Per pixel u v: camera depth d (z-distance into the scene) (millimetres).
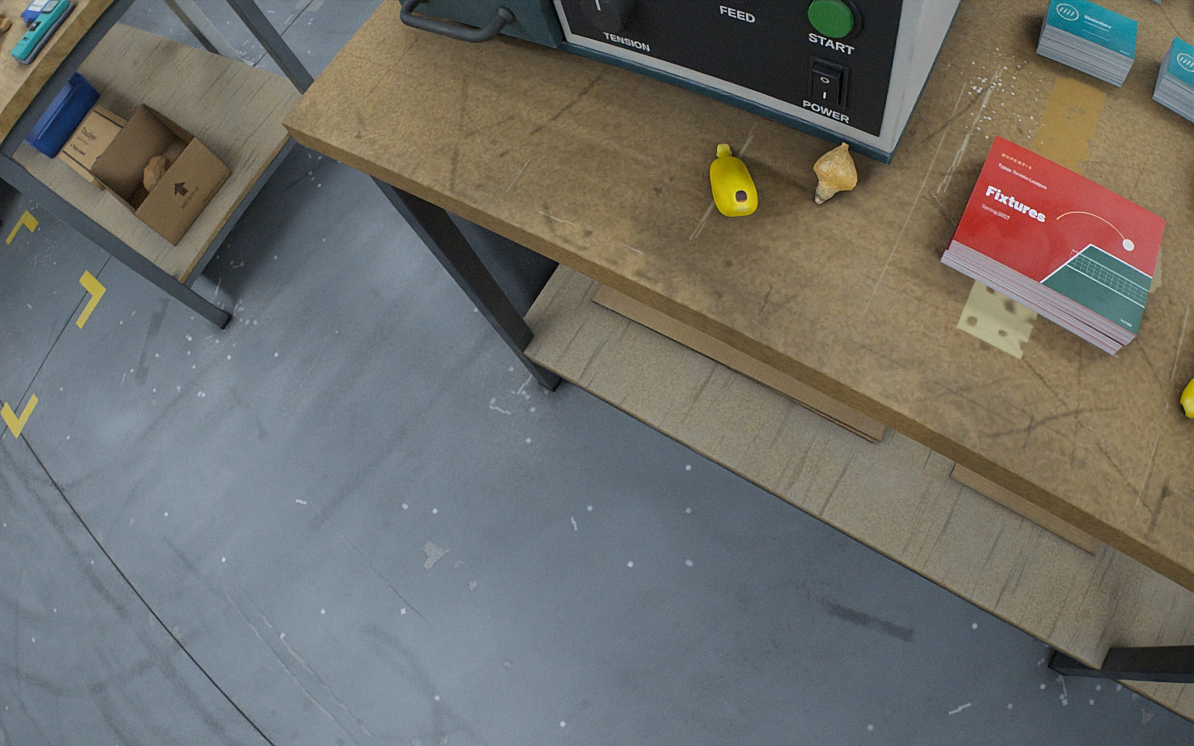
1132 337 396
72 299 2020
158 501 1643
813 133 527
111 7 1142
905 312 477
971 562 970
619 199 569
